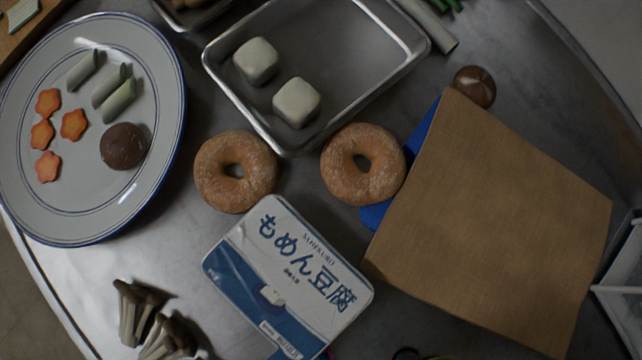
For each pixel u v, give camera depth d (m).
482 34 0.461
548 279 0.400
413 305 0.404
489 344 0.397
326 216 0.418
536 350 0.374
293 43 0.449
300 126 0.415
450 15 0.464
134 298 0.359
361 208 0.416
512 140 0.425
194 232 0.412
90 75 0.430
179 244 0.409
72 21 0.414
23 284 1.195
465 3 0.465
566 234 0.404
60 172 0.408
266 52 0.411
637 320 0.385
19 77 0.407
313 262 0.363
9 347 1.145
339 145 0.405
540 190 0.414
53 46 0.419
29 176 0.403
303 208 0.419
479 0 0.439
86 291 0.396
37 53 0.412
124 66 0.423
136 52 0.427
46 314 1.180
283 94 0.404
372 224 0.413
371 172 0.403
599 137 0.412
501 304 0.388
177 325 0.375
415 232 0.403
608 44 0.326
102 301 0.395
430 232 0.406
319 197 0.421
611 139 0.393
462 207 0.405
